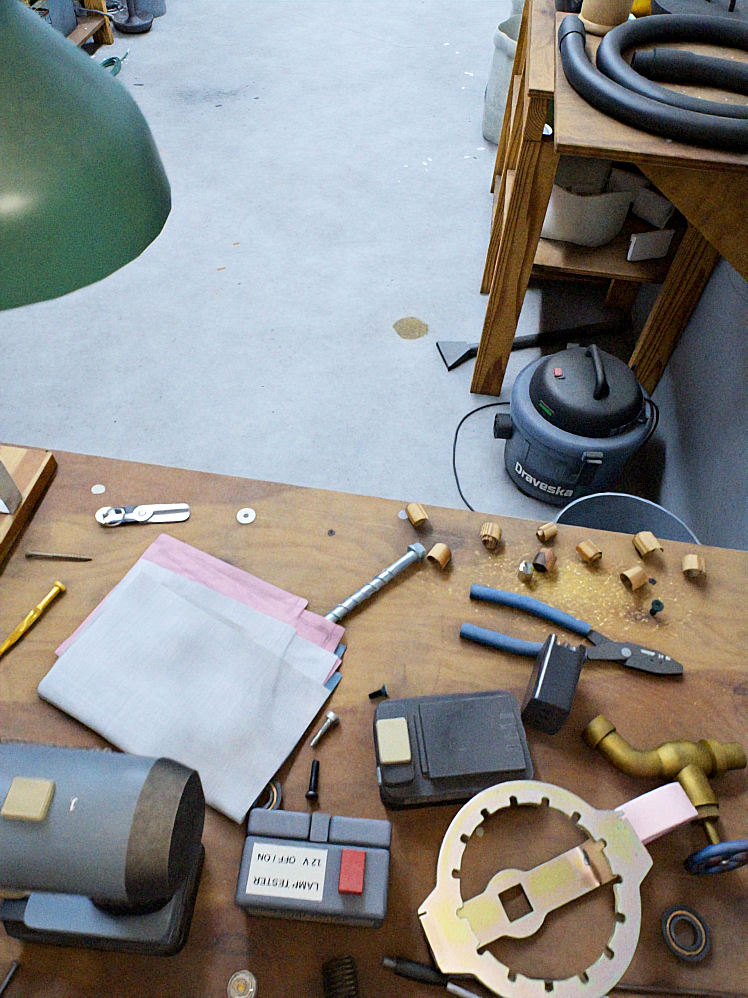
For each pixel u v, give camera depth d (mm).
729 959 496
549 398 1663
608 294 2344
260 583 661
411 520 703
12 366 2103
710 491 1516
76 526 694
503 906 511
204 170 2815
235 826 536
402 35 3704
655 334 1848
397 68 3458
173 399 2047
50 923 441
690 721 599
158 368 2122
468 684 611
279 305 2324
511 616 653
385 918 503
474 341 2254
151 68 3350
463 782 527
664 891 521
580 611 659
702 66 1103
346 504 723
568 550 700
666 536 1436
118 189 277
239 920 499
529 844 536
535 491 1839
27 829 301
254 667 598
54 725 576
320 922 497
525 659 628
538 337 2226
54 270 271
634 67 1120
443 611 653
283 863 472
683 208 1076
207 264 2443
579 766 573
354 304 2343
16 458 718
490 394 2103
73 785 312
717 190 1047
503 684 613
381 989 478
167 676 590
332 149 2956
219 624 621
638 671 625
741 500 1366
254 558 680
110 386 2069
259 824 486
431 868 524
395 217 2666
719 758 551
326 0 3958
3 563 666
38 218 258
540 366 1738
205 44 3538
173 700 577
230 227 2583
